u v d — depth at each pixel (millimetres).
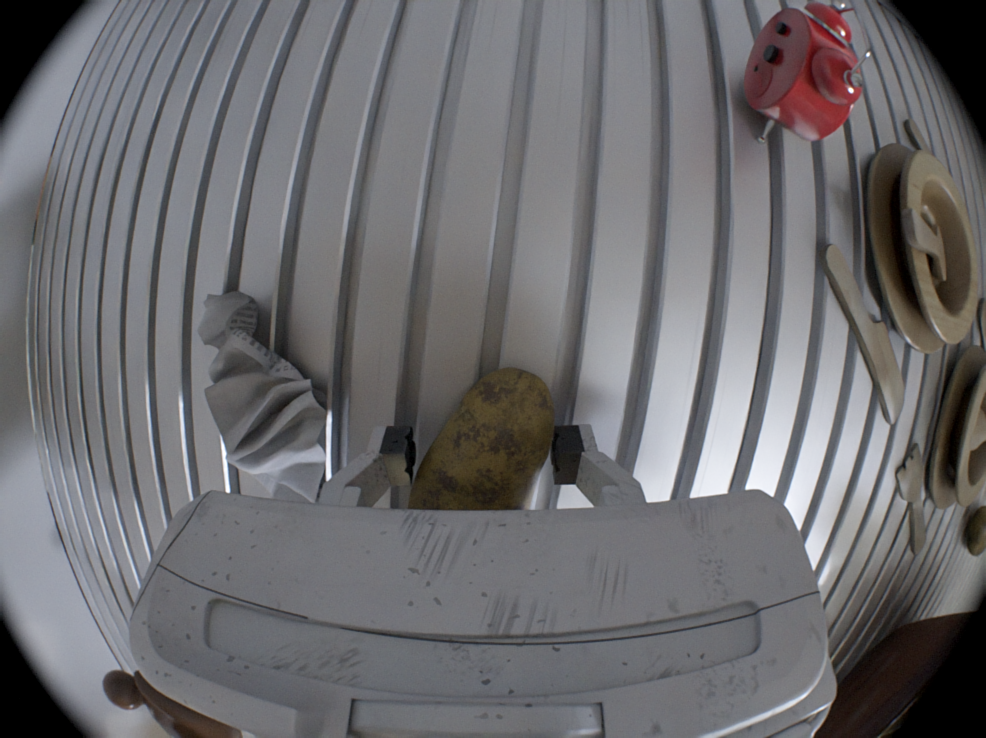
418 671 74
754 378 162
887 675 130
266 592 85
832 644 185
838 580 179
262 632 77
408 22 146
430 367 168
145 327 174
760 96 120
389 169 157
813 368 161
